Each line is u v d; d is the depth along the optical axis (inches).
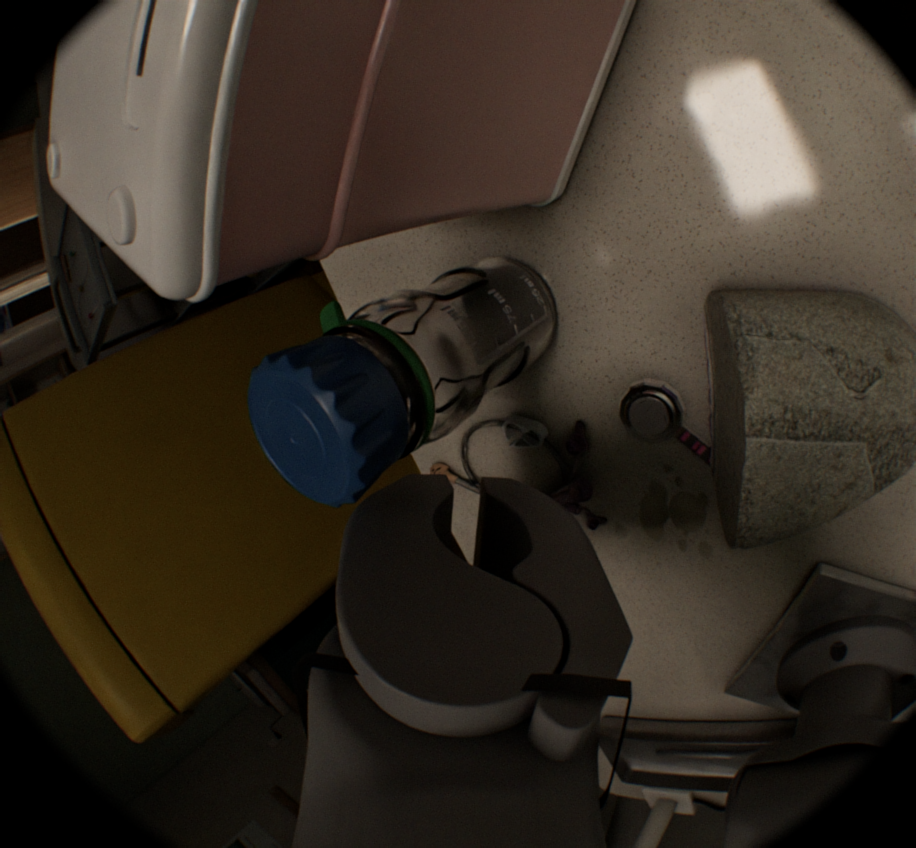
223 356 46.68
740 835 5.19
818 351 5.09
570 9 4.53
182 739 75.86
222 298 60.37
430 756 2.76
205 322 47.95
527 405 10.70
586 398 9.82
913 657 6.11
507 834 2.07
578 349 9.46
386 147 3.86
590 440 10.19
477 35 3.72
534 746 2.88
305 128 3.00
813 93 4.94
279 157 2.99
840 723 5.90
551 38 4.69
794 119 5.37
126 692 23.99
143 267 2.93
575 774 2.74
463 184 5.30
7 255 96.33
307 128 3.02
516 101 5.05
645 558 10.65
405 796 2.34
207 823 53.46
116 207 2.66
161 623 29.00
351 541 4.71
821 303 5.31
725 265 7.19
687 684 11.61
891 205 4.97
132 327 67.59
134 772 62.94
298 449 5.78
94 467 32.91
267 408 5.78
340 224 3.92
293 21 2.25
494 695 2.94
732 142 6.18
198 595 32.04
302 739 76.12
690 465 9.10
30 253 103.60
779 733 9.61
